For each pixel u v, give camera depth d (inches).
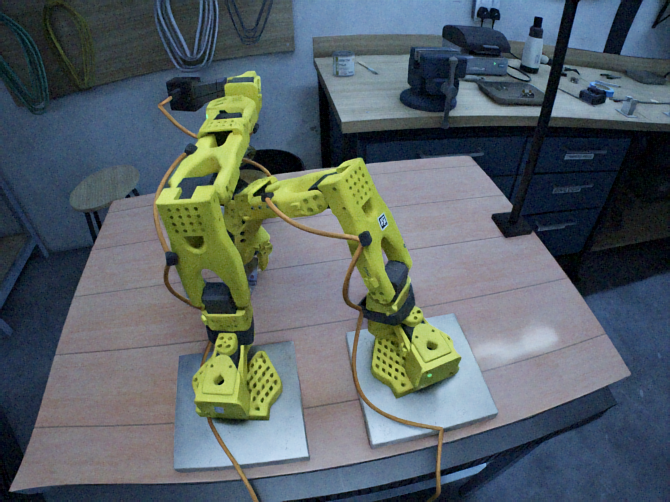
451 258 24.03
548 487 40.37
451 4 55.41
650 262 70.10
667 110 46.63
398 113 38.49
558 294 21.50
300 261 24.10
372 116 37.89
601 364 17.64
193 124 63.86
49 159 60.92
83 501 13.01
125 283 22.86
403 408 16.22
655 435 43.24
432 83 35.45
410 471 14.73
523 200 24.25
